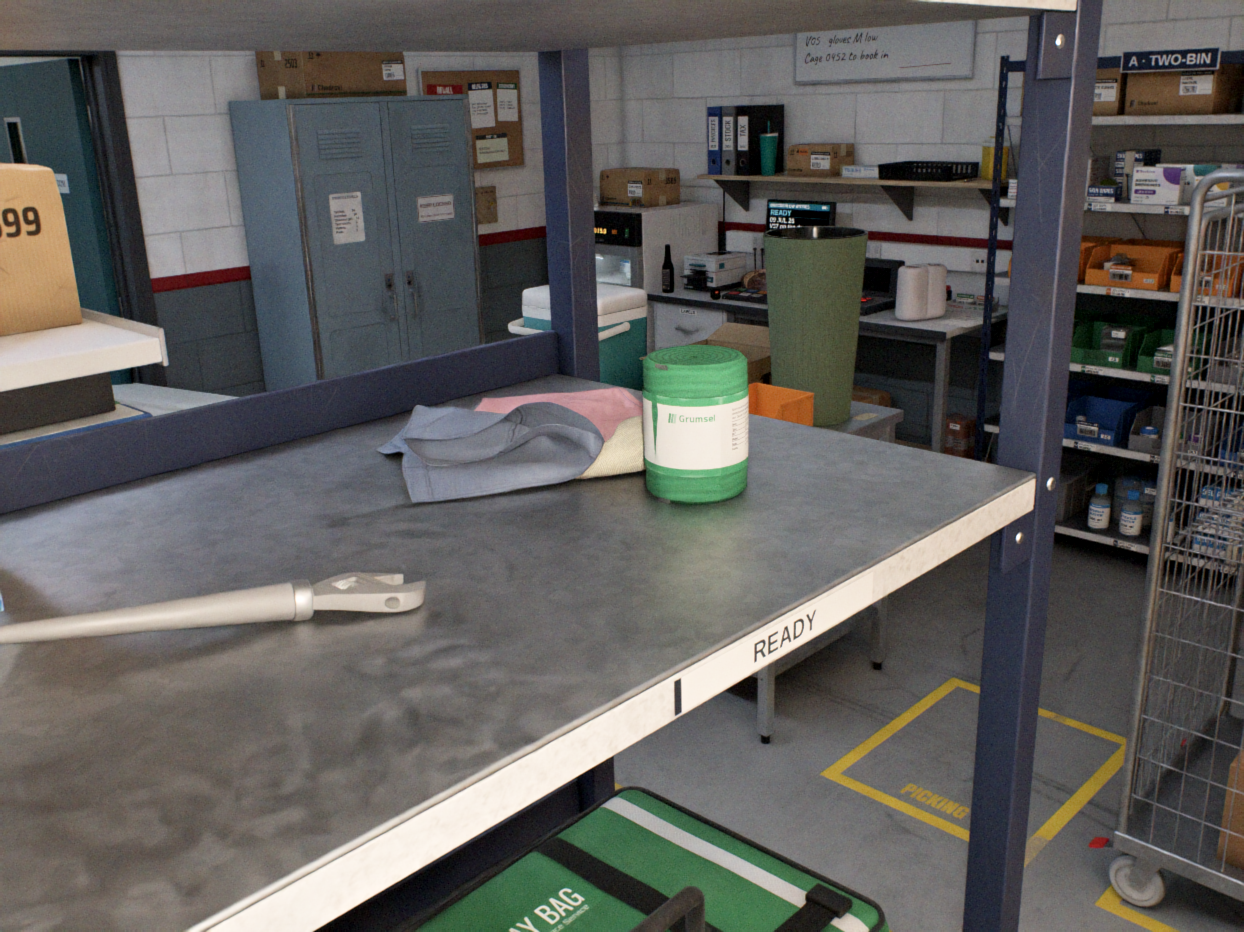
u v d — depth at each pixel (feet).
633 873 3.547
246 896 1.514
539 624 2.268
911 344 17.590
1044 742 10.860
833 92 17.498
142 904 1.505
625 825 3.793
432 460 3.180
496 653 2.155
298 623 2.307
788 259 10.535
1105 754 10.635
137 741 1.894
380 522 2.848
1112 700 11.556
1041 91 2.815
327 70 14.924
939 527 2.715
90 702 2.024
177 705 2.005
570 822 3.837
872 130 17.187
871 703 11.647
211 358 15.913
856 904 3.389
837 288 10.543
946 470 3.096
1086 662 12.327
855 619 11.833
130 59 14.378
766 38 18.111
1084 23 2.733
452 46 3.377
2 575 2.596
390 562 2.598
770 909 3.377
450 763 1.802
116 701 2.025
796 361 10.837
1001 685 3.299
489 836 4.540
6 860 1.603
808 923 3.289
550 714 1.936
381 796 1.722
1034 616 3.215
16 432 3.445
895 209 17.231
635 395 3.973
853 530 2.697
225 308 15.918
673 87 19.659
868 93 17.087
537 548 2.651
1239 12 13.452
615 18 2.384
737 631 2.212
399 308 16.225
